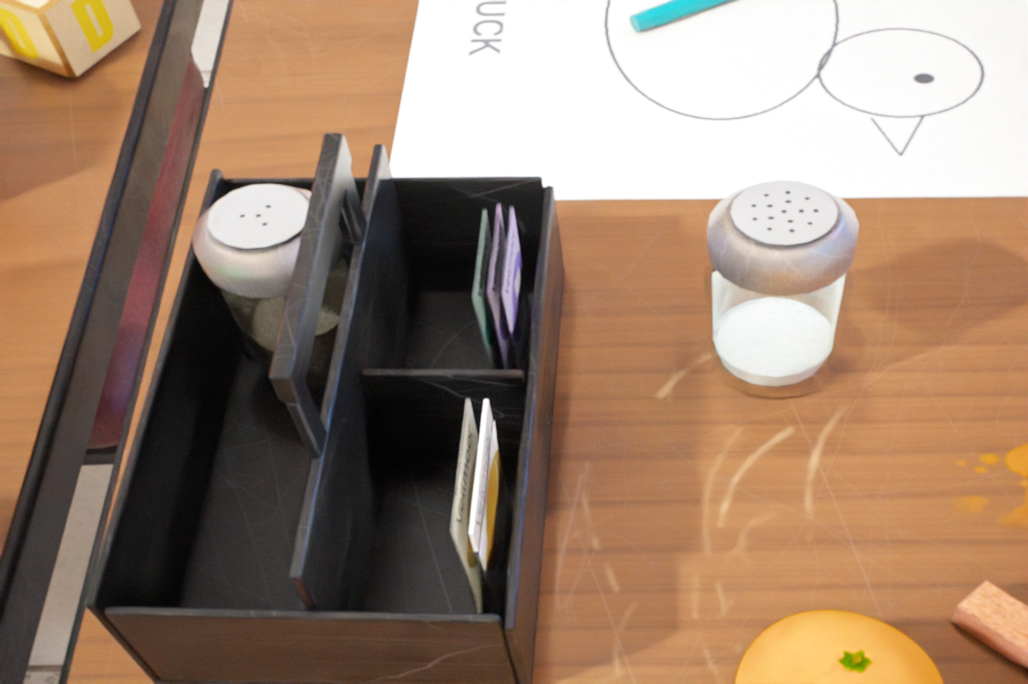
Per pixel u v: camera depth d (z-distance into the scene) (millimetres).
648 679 415
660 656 419
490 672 402
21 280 529
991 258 501
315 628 381
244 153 561
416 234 495
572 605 431
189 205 546
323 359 466
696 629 424
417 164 550
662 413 471
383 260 455
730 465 457
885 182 526
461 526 386
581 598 432
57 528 489
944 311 489
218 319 472
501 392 427
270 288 425
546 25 593
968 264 500
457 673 404
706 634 422
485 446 394
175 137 988
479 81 576
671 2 584
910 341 482
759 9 590
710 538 442
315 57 593
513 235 447
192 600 438
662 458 461
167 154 975
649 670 417
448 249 501
